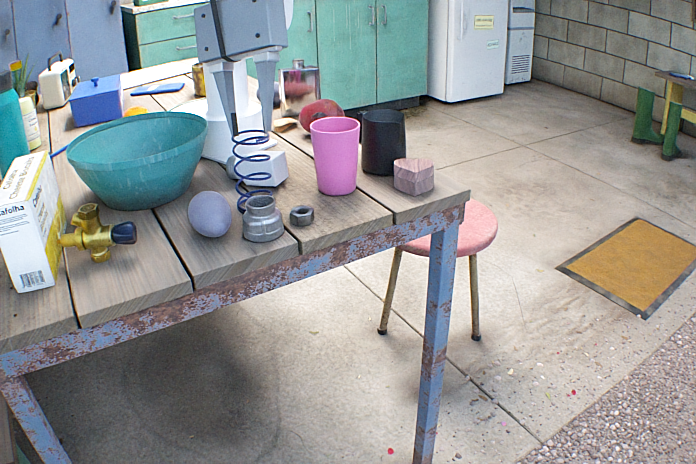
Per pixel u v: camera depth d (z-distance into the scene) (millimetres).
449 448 1269
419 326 1689
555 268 1940
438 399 1081
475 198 2462
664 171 2744
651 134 3095
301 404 1416
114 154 901
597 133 3269
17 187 603
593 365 1487
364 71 3330
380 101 3493
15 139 849
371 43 3267
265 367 1543
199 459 1247
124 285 632
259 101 1305
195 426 1342
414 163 832
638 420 1283
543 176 2671
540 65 4418
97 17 2414
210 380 1495
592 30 3813
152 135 931
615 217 2278
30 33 2244
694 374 1400
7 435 749
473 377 1483
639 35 3440
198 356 1583
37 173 639
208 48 681
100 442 1272
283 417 1375
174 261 679
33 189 595
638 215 2291
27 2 2157
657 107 3515
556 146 3048
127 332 630
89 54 2477
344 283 1905
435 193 830
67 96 1436
